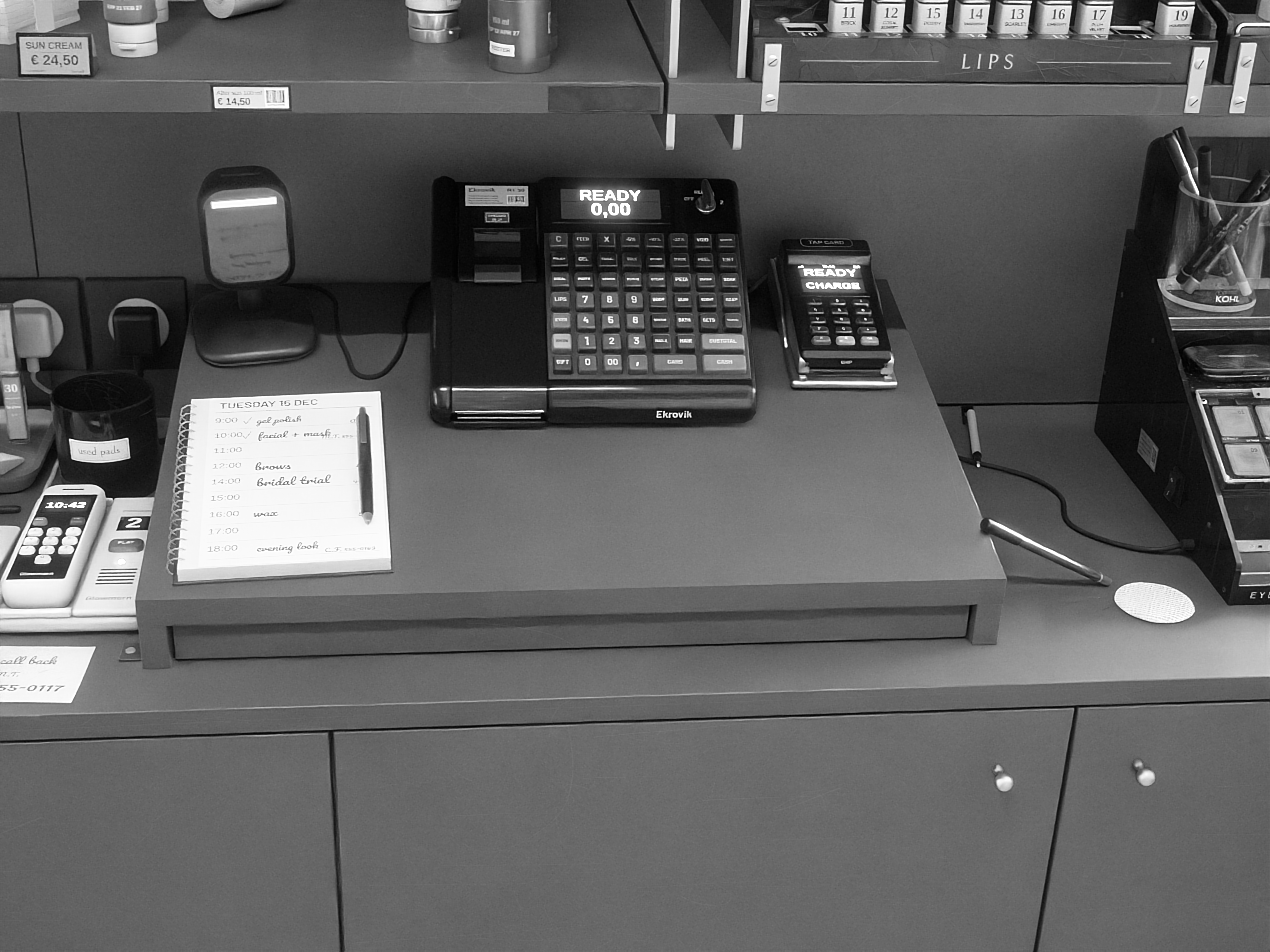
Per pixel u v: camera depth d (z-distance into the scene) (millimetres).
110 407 1467
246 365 1420
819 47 1206
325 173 1493
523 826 1249
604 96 1203
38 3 1260
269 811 1221
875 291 1479
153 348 1512
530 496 1303
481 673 1226
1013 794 1281
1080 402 1687
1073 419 1633
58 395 1428
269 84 1177
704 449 1361
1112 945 1357
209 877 1241
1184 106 1249
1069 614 1322
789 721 1232
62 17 1291
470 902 1274
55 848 1217
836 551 1270
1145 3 1285
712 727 1228
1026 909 1331
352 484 1283
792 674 1237
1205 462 1375
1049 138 1545
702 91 1209
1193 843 1319
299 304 1465
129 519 1359
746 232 1555
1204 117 1551
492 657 1245
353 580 1219
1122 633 1300
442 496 1298
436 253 1404
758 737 1236
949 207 1564
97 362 1538
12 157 1460
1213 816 1310
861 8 1226
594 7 1406
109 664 1221
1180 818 1307
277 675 1216
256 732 1195
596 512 1292
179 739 1188
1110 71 1235
